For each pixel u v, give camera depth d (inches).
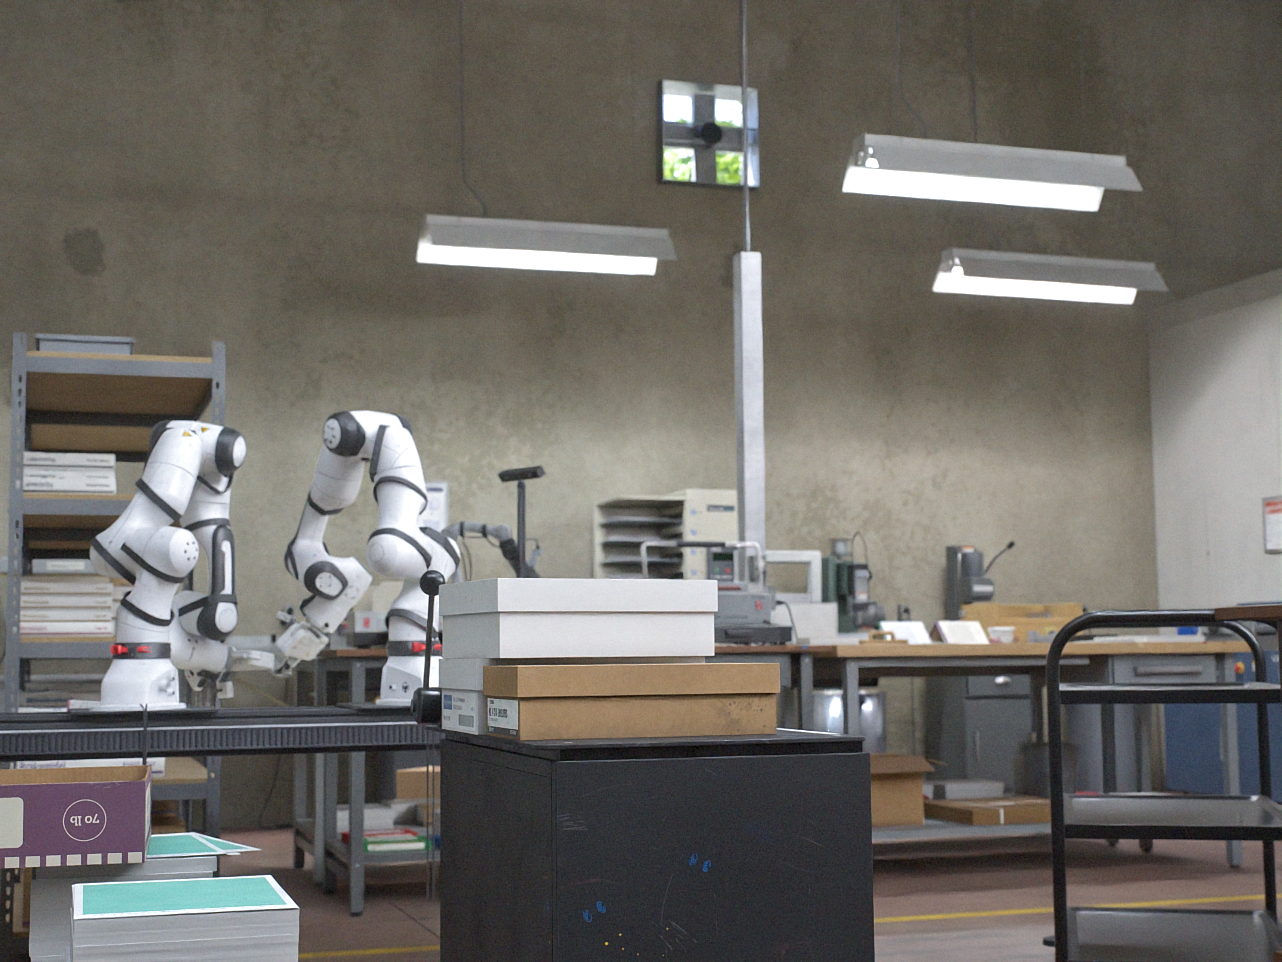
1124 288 390.32
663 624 95.54
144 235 373.45
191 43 380.29
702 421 408.36
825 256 421.99
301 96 386.59
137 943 73.10
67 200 369.27
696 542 275.99
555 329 399.50
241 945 74.37
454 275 393.43
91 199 370.79
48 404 246.71
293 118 385.59
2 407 361.46
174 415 258.59
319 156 386.57
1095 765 409.34
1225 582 416.34
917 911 237.26
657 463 404.01
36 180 367.72
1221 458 418.71
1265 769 176.69
